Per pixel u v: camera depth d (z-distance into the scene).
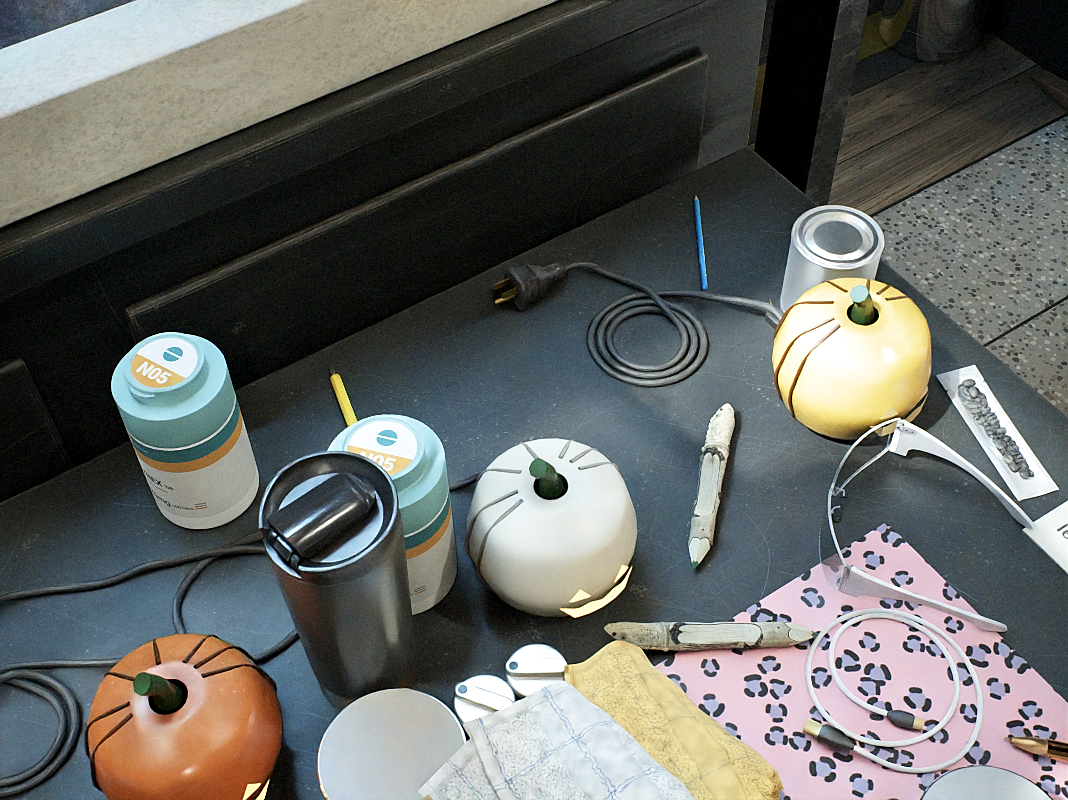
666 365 1.096
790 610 0.954
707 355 1.109
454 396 1.088
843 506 1.010
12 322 0.967
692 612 0.956
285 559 0.772
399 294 1.167
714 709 0.907
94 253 0.942
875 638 0.938
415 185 1.093
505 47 1.034
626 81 1.168
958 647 0.928
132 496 1.033
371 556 0.760
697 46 1.191
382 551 0.768
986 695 0.909
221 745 0.799
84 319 1.003
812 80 1.493
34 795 0.881
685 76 1.190
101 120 0.898
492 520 0.897
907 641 0.936
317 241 1.068
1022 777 0.824
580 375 1.099
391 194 1.086
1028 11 2.580
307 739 0.902
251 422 1.076
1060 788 0.866
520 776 0.835
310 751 0.896
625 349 1.115
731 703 0.910
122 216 0.934
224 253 1.038
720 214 1.216
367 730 0.855
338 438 0.893
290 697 0.921
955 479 1.024
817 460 1.038
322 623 0.802
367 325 1.170
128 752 0.794
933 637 0.934
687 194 1.234
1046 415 1.061
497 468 0.919
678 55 1.184
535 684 0.903
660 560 0.984
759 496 1.018
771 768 0.837
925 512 1.005
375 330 1.136
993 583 0.965
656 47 1.161
